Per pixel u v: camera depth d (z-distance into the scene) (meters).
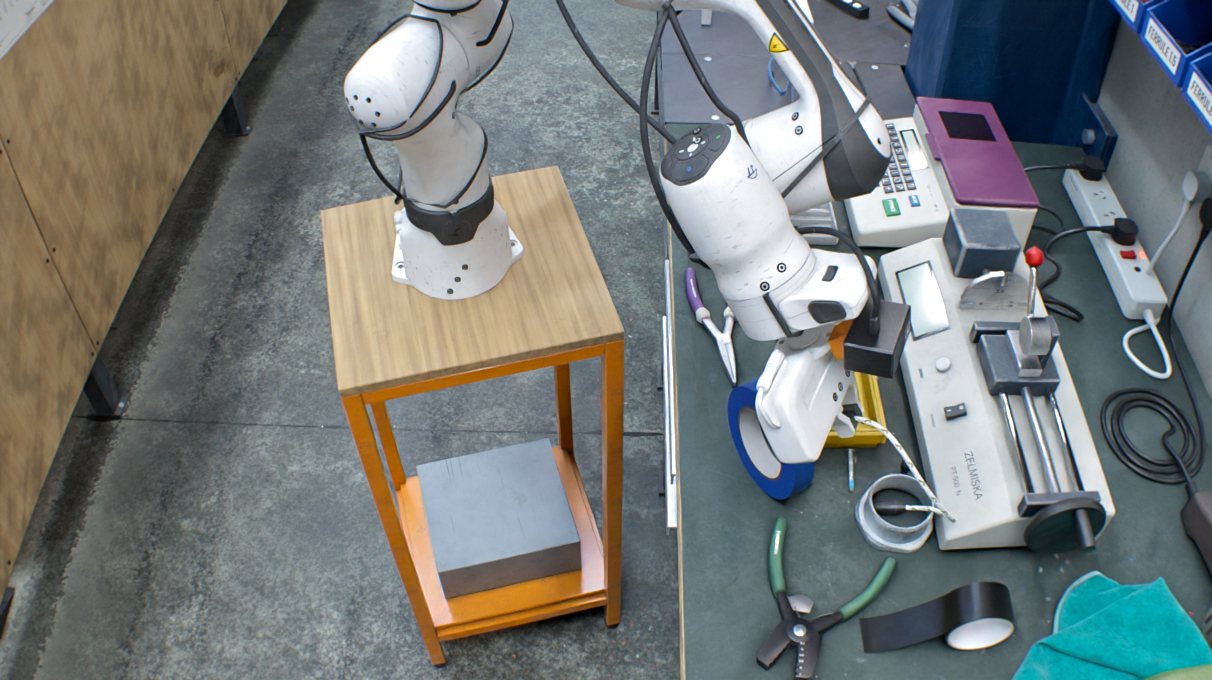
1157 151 1.261
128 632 1.837
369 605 1.914
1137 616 0.879
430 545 1.843
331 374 2.342
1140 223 1.328
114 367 2.355
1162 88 1.229
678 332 1.187
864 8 1.752
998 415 1.006
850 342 0.822
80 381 2.029
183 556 1.975
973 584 0.867
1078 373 1.140
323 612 1.898
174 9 2.402
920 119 1.369
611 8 3.617
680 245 1.296
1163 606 0.880
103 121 2.078
